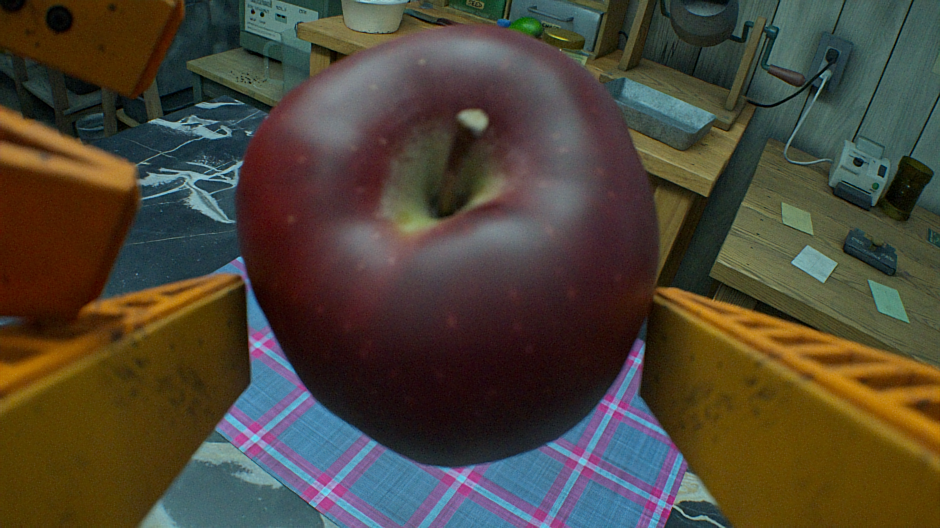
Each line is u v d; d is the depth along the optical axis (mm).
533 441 89
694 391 81
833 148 1249
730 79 1320
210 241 684
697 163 907
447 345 73
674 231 959
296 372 91
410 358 74
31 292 54
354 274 78
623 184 83
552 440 95
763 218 950
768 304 797
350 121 85
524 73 87
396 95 88
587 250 76
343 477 463
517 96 87
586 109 87
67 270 54
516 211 78
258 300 92
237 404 502
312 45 1216
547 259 74
